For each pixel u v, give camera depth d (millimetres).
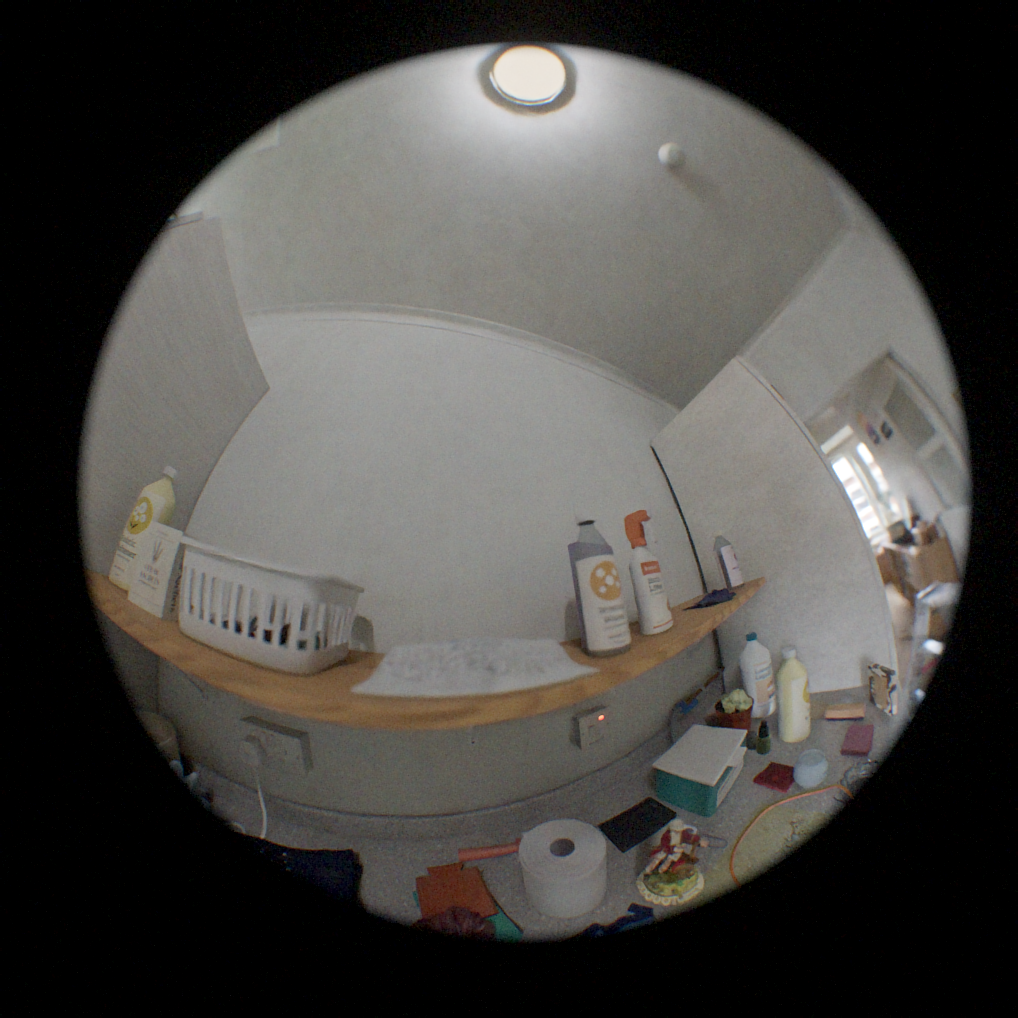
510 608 441
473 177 368
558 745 299
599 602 289
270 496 334
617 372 1355
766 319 789
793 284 483
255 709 120
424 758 218
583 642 334
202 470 224
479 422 687
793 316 622
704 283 733
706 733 238
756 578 483
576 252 707
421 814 136
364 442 505
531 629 431
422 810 143
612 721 354
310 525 357
